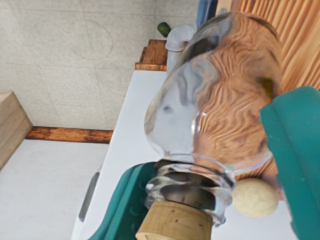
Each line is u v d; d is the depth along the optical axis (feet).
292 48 0.640
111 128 5.192
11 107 4.469
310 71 0.693
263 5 0.560
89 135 5.072
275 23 0.591
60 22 3.405
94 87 4.313
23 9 3.290
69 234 3.472
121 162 1.690
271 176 1.163
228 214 1.406
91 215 1.372
